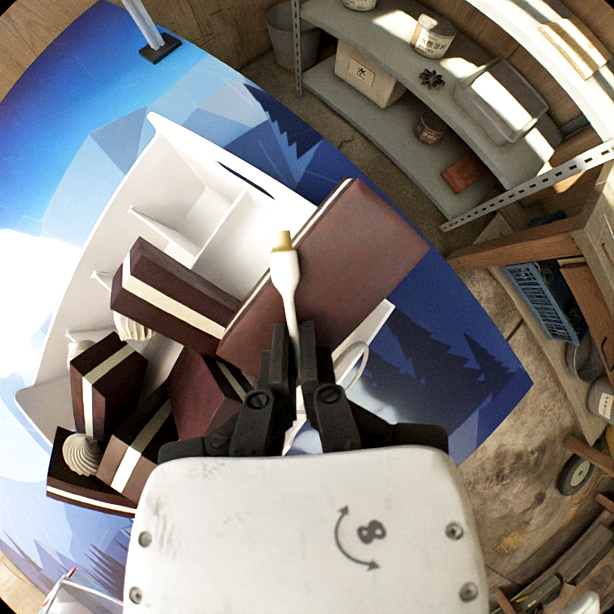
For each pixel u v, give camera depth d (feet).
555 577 3.418
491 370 1.158
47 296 1.126
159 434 0.621
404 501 0.209
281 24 3.037
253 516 0.207
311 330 0.447
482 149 2.047
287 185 1.121
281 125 1.109
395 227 0.448
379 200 0.429
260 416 0.334
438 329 1.148
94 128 1.093
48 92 1.068
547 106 1.817
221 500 0.222
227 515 0.208
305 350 0.412
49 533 1.192
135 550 0.173
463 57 2.002
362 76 2.870
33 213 1.106
